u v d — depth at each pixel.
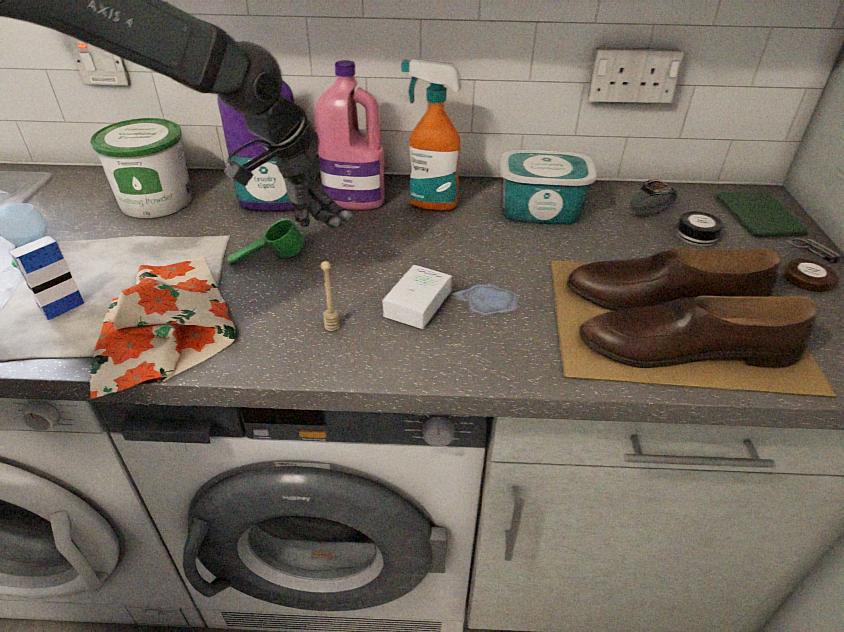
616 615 1.213
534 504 0.975
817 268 0.957
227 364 0.799
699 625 1.226
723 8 1.013
